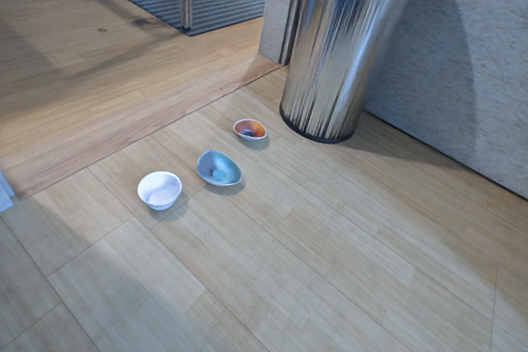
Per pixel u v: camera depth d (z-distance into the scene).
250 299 0.586
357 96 0.893
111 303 0.534
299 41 0.877
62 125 0.820
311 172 0.880
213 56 1.280
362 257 0.705
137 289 0.559
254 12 1.766
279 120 1.037
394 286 0.667
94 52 1.118
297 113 0.967
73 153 0.753
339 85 0.854
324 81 0.858
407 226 0.802
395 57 1.029
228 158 0.807
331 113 0.917
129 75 1.055
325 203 0.804
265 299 0.591
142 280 0.572
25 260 0.557
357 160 0.963
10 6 1.247
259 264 0.642
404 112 1.094
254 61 1.312
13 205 0.629
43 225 0.611
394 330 0.597
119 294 0.547
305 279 0.638
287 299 0.600
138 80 1.044
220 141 0.900
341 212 0.792
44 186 0.671
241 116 1.011
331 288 0.635
